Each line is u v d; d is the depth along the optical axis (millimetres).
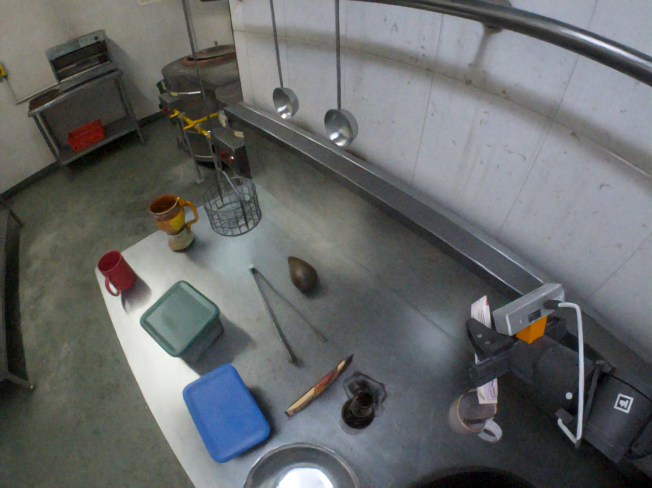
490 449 503
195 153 2341
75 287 1647
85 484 900
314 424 561
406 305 754
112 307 733
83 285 1661
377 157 629
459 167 488
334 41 529
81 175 2576
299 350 675
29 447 949
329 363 654
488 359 306
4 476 817
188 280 804
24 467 877
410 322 721
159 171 2522
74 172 2631
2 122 1994
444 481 440
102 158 2780
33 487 826
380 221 672
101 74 2340
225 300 763
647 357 311
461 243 476
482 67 360
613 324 374
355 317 733
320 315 738
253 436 472
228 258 859
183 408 569
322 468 496
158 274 816
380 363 652
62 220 2105
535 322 273
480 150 439
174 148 2800
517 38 299
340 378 629
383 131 576
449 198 541
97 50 2308
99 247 1891
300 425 559
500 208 465
